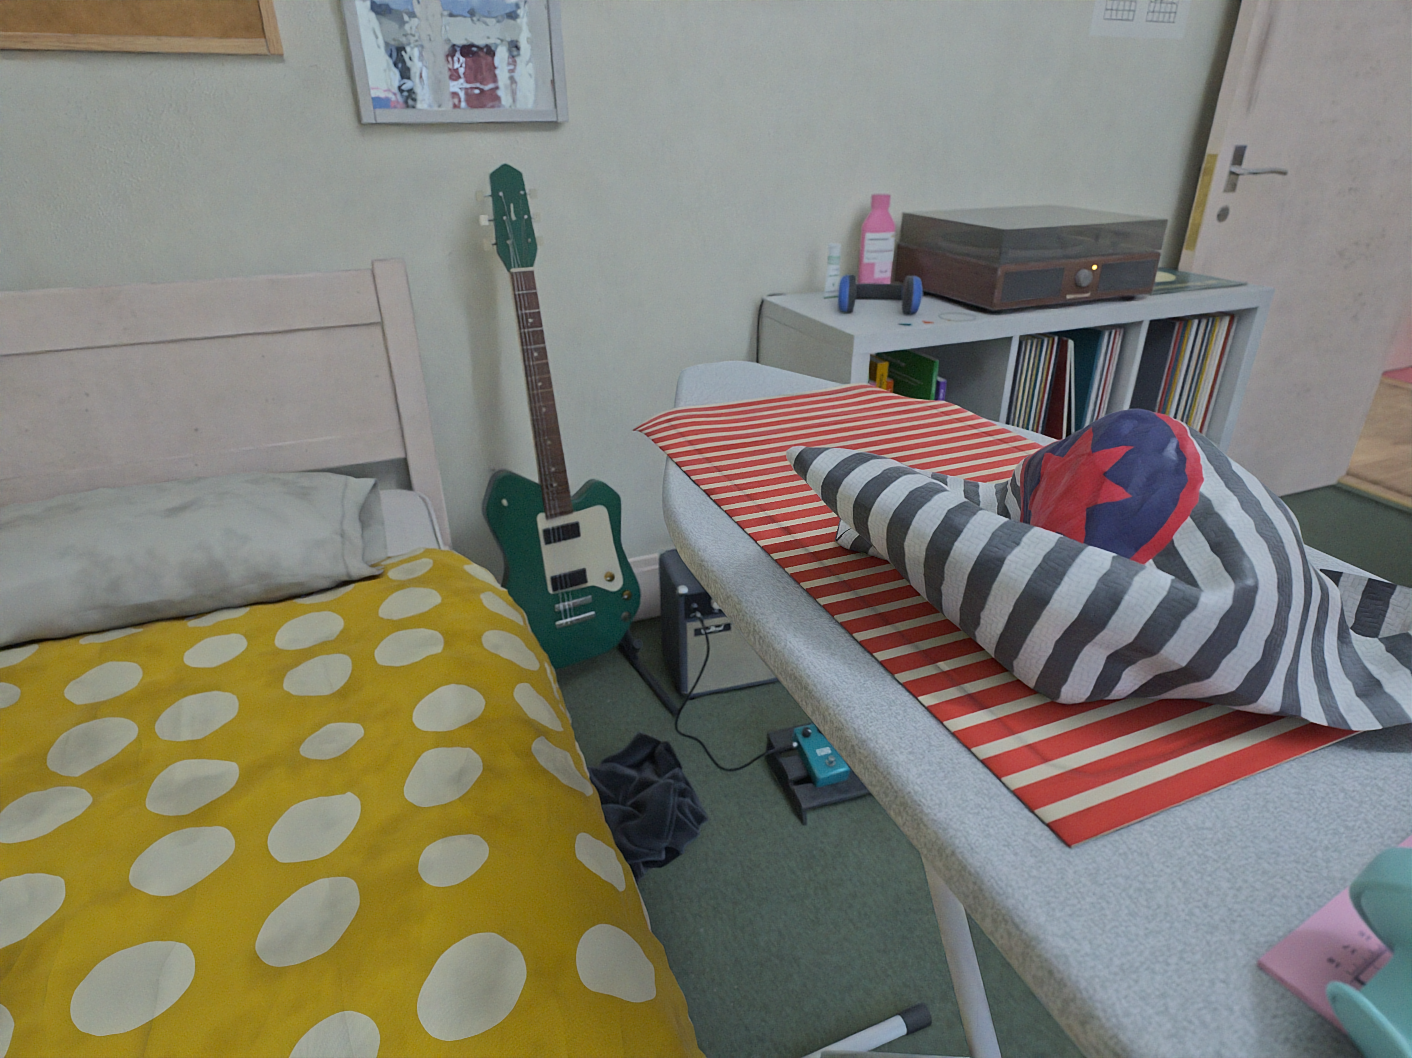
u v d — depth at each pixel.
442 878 0.707
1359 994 0.237
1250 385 2.451
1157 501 0.406
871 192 1.874
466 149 1.525
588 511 1.677
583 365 1.780
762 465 0.672
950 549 0.398
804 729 1.550
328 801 0.818
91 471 1.455
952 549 0.397
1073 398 1.839
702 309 1.833
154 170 1.362
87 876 0.738
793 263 1.872
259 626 1.094
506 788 0.807
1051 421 1.894
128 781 0.851
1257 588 0.355
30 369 1.365
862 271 1.854
